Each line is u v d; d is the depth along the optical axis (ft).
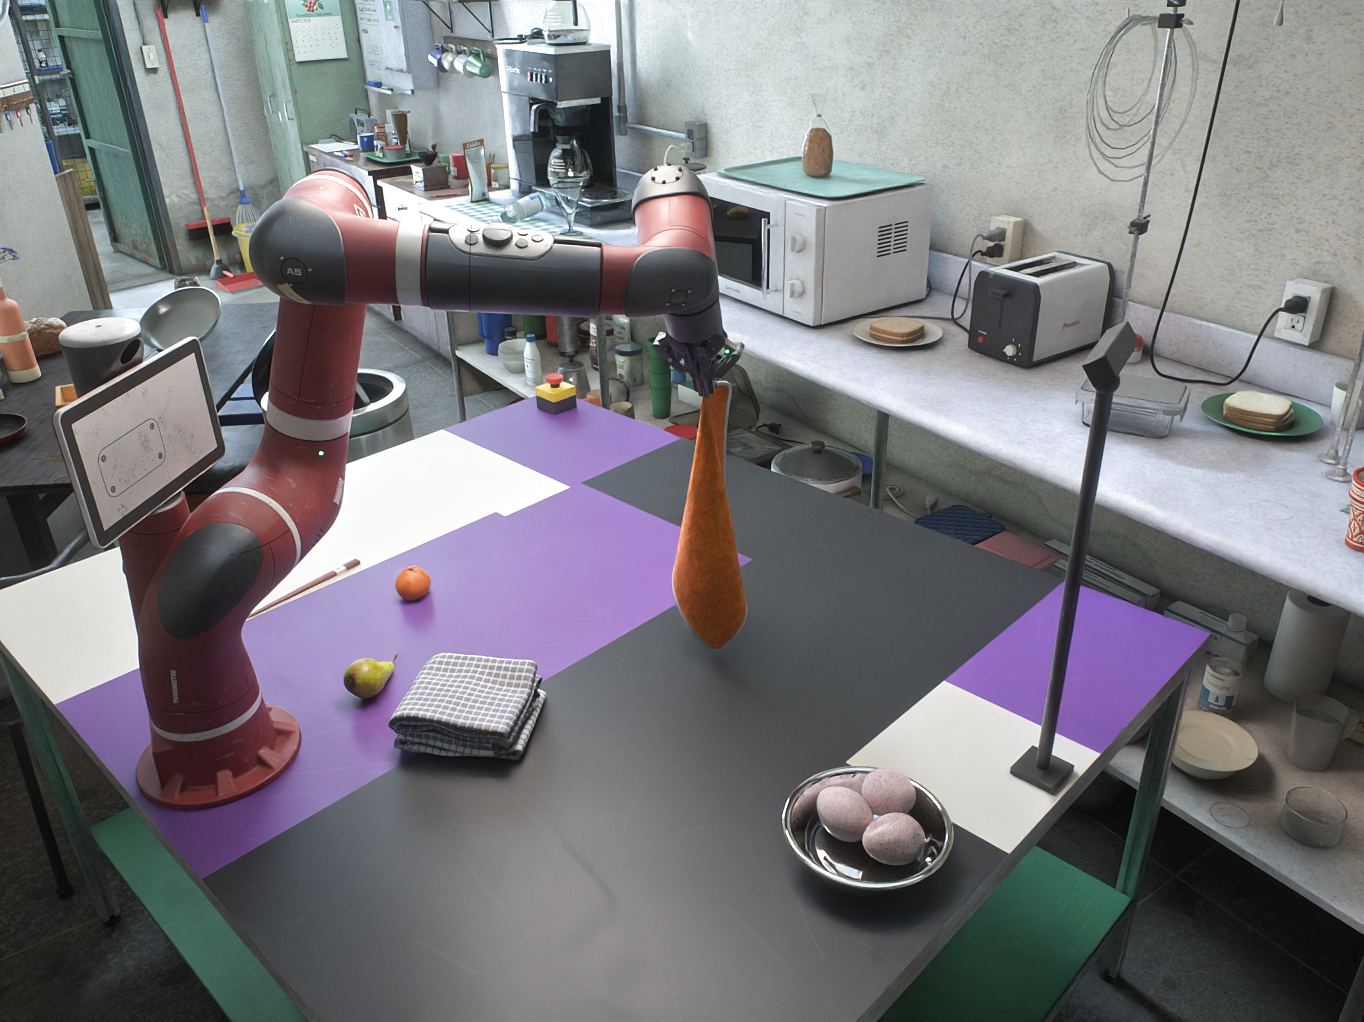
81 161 28.140
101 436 3.830
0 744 8.902
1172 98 7.318
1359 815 6.352
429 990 3.718
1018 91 8.303
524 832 4.371
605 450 7.660
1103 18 7.564
